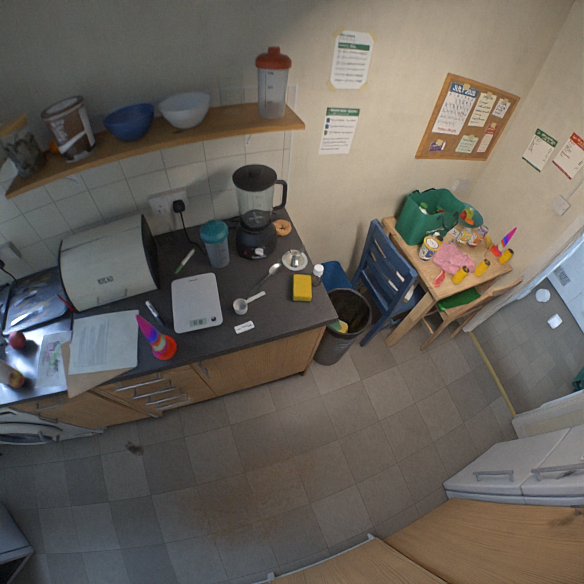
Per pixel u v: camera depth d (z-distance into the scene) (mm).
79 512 1080
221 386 1328
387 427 1598
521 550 512
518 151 1203
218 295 945
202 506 1252
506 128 1192
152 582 947
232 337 885
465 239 1429
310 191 1217
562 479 640
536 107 985
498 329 2073
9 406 700
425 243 1299
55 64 430
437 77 856
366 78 811
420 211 1256
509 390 1770
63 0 315
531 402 1716
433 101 959
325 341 1479
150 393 979
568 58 697
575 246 1552
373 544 1042
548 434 1076
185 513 1214
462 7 595
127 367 781
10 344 691
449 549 753
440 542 838
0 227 692
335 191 1268
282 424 1567
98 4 366
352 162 1146
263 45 629
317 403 1656
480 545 669
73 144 519
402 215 1394
